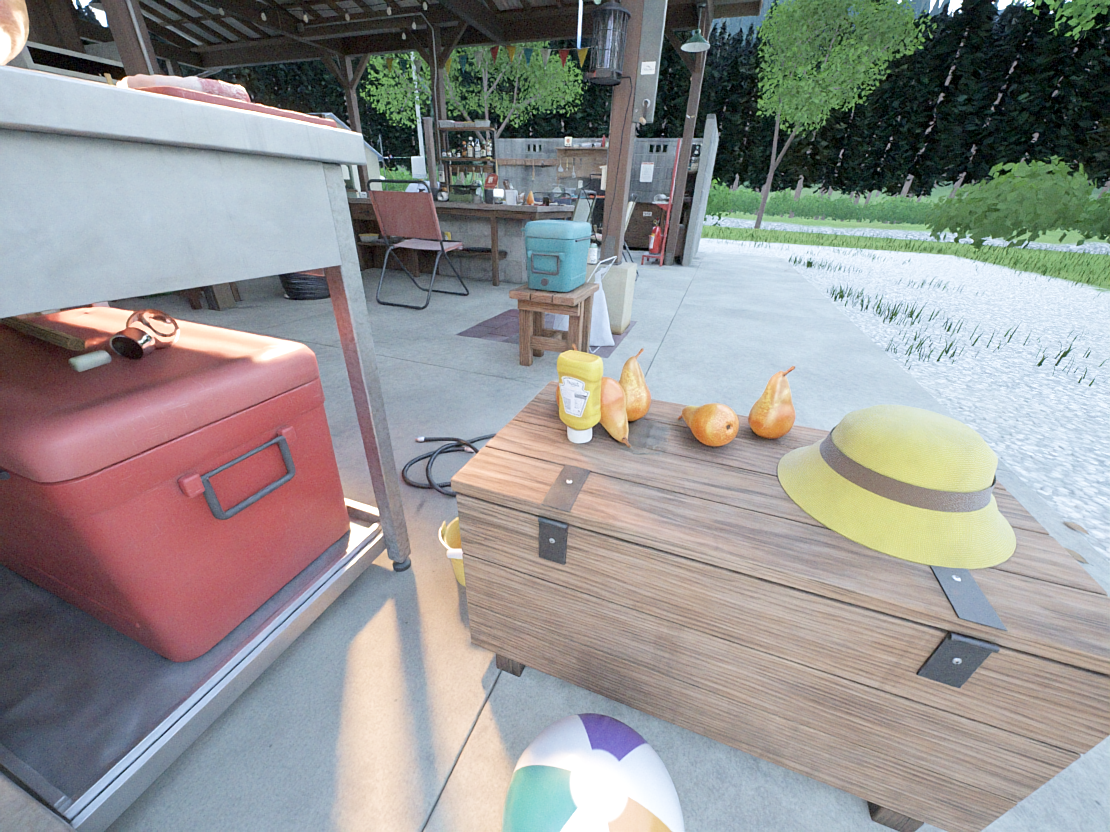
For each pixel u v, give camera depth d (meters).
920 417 0.543
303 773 0.614
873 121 44.780
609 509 0.537
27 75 0.306
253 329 2.532
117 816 0.515
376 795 0.595
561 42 48.542
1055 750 0.436
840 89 14.579
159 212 0.410
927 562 0.471
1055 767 0.445
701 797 0.607
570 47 48.508
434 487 1.196
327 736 0.658
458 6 4.474
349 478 1.254
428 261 4.448
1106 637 0.396
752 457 0.662
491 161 5.212
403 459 1.355
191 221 0.436
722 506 0.551
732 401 1.856
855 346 2.695
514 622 0.679
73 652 0.650
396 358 2.186
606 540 0.528
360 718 0.683
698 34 4.218
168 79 0.450
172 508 0.561
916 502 0.487
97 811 0.493
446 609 0.870
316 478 0.785
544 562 0.588
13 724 0.559
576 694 0.730
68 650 0.652
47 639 0.666
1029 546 0.504
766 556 0.475
